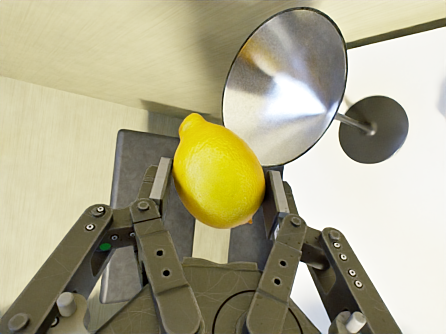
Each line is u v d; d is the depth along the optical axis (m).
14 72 0.765
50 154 0.917
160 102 0.927
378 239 0.314
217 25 0.380
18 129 0.859
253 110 0.261
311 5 0.311
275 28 0.229
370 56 0.340
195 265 0.117
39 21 0.433
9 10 0.409
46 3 0.376
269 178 0.172
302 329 0.103
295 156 0.198
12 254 0.871
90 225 0.121
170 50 0.484
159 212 0.147
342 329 0.112
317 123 0.250
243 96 0.261
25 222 0.887
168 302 0.094
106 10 0.375
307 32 0.216
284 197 0.158
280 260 0.118
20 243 0.882
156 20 0.386
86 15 0.396
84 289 0.116
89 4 0.365
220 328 0.099
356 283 0.120
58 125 0.925
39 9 0.395
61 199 0.946
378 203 0.318
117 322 0.095
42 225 0.916
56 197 0.936
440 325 0.267
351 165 0.344
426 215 0.284
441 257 0.272
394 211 0.305
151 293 0.103
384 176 0.316
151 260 0.108
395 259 0.300
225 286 0.111
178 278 0.104
